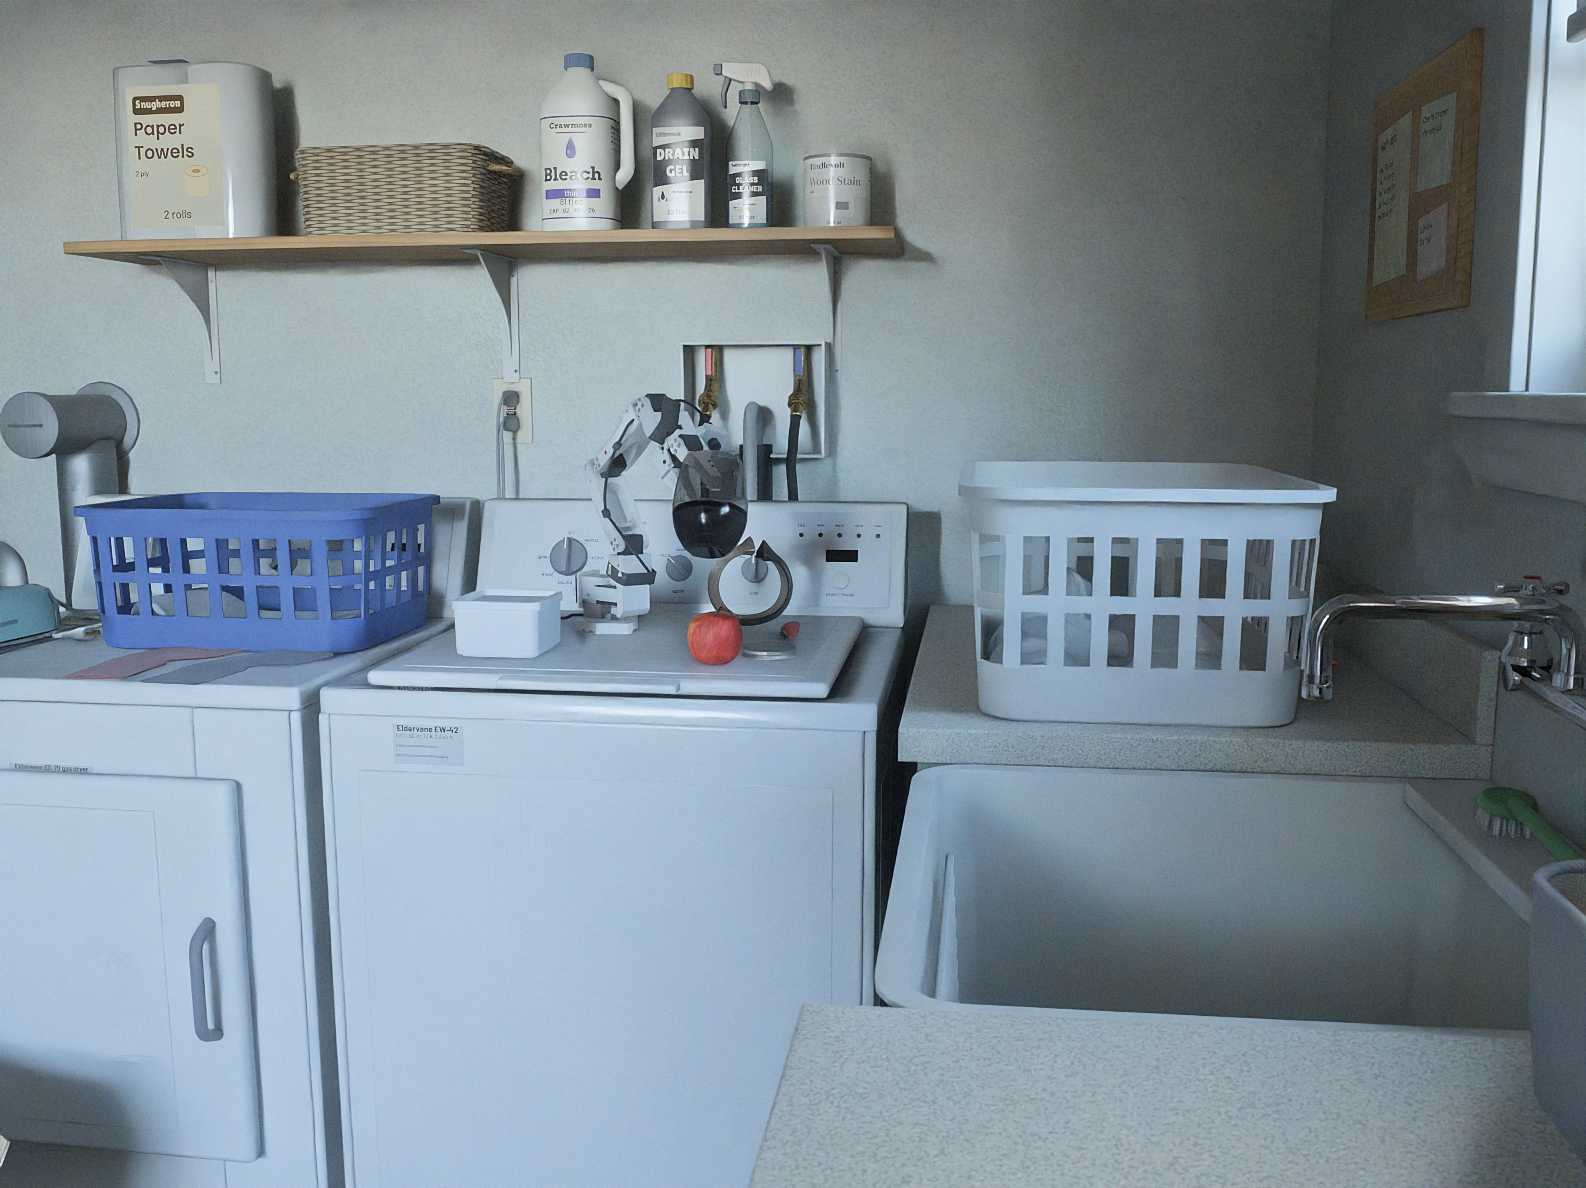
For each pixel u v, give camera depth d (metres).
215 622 1.932
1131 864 1.466
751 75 2.186
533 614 1.773
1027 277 2.308
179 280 2.392
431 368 2.460
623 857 1.689
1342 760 1.468
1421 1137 0.682
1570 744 1.258
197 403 2.526
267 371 2.500
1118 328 2.300
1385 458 1.868
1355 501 2.016
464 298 2.435
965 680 1.775
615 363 2.416
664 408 1.864
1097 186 2.273
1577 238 1.346
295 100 2.424
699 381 2.397
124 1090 1.790
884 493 2.388
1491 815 1.267
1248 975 1.460
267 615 2.090
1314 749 1.470
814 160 2.162
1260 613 1.492
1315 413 2.271
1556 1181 0.641
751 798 1.658
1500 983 1.278
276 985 1.776
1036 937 1.486
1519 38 1.357
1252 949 1.457
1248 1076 0.746
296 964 1.768
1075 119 2.263
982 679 1.574
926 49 2.277
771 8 2.299
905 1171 0.656
